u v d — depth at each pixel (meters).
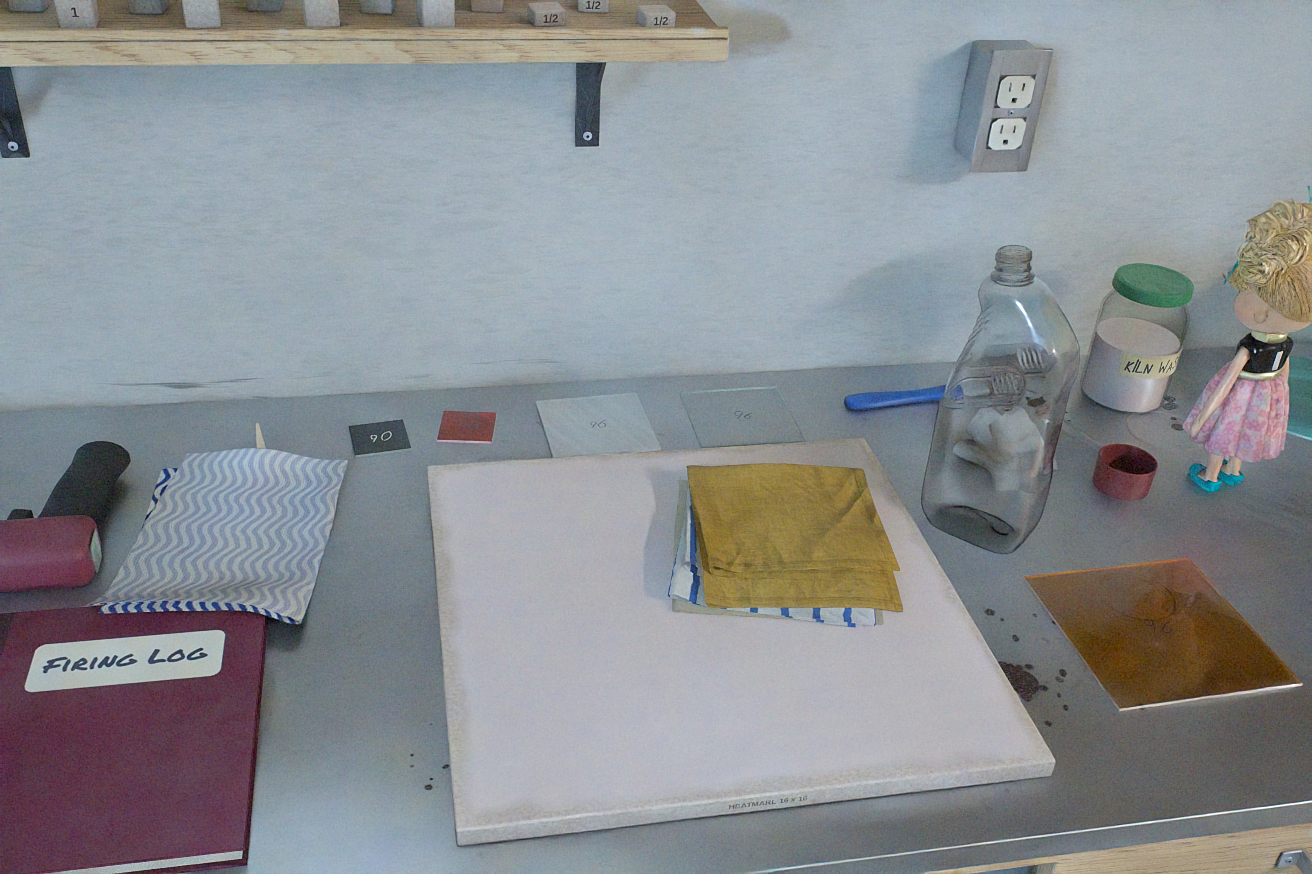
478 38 0.962
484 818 0.797
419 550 1.040
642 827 0.817
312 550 1.023
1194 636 1.000
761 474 1.094
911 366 1.336
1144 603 1.030
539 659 0.917
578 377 1.293
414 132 1.124
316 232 1.157
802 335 1.316
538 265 1.217
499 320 1.241
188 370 1.208
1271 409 1.109
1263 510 1.149
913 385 1.304
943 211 1.267
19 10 0.961
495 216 1.181
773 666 0.924
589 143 1.155
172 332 1.184
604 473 1.116
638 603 0.974
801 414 1.246
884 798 0.847
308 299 1.191
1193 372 1.356
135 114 1.071
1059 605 1.023
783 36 1.139
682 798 0.818
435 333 1.235
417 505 1.091
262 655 0.926
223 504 1.074
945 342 1.354
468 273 1.207
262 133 1.100
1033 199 1.279
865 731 0.875
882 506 1.096
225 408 1.203
